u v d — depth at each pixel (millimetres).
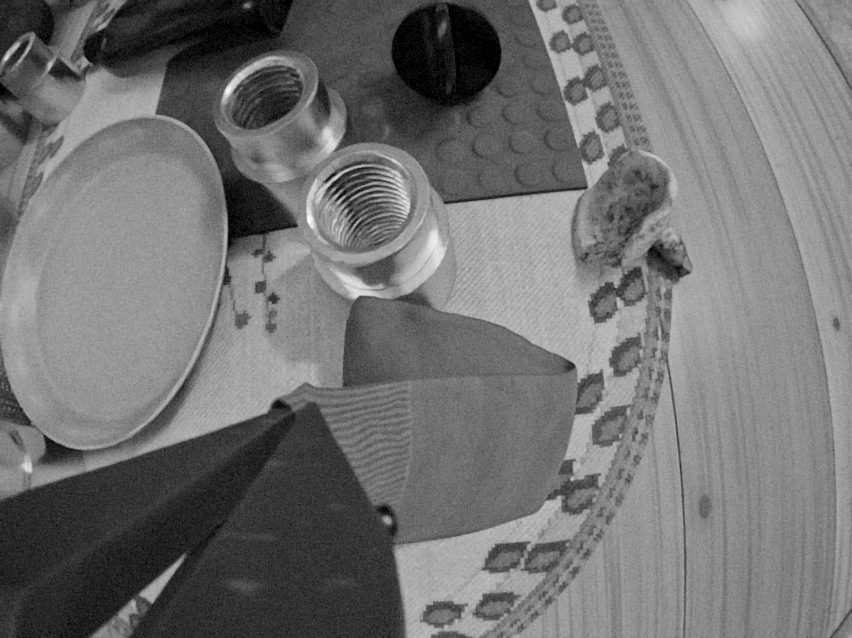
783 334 218
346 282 198
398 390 124
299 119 187
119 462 60
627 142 255
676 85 262
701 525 202
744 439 209
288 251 264
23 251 272
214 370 253
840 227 225
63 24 387
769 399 211
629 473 214
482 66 246
